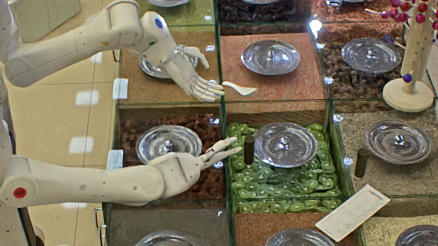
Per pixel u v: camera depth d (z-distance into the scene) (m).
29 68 1.951
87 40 1.888
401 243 1.915
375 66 2.448
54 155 3.545
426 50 2.167
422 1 1.991
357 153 2.054
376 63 2.457
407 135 2.212
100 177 1.762
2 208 2.046
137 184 1.779
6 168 1.649
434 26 2.031
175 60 1.956
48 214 3.285
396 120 2.244
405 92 2.295
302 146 2.196
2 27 1.913
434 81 3.824
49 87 3.906
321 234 1.946
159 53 1.925
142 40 1.906
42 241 2.328
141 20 1.899
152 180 1.793
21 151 3.574
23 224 2.116
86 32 1.889
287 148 2.187
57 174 1.723
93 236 3.188
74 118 3.726
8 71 1.964
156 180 1.796
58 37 1.930
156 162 1.825
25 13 4.026
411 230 1.945
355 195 2.040
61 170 1.737
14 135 2.034
